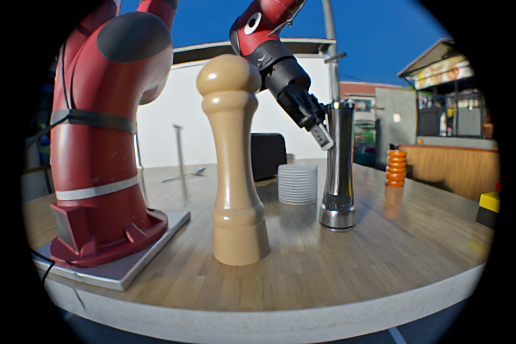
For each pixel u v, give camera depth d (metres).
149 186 0.707
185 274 0.204
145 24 0.199
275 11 0.287
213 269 0.214
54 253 0.179
